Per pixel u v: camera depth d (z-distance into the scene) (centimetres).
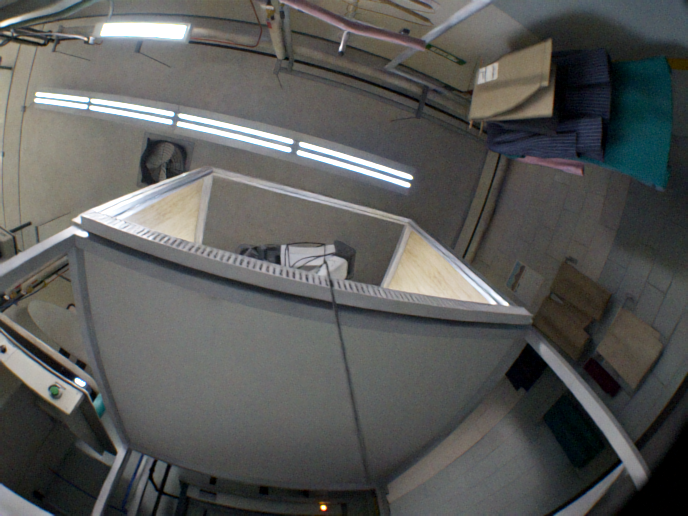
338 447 67.9
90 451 90.0
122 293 51.4
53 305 136.8
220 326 53.0
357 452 69.5
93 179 285.3
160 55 250.5
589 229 124.3
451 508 115.2
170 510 76.9
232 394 59.3
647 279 62.3
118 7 151.9
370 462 72.9
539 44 59.5
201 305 51.7
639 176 34.9
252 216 299.0
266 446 67.4
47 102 225.2
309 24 160.8
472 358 57.7
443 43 125.5
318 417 62.1
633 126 36.8
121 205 63.2
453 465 154.5
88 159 278.5
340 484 79.4
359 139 278.4
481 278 82.3
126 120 238.4
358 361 55.9
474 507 95.7
